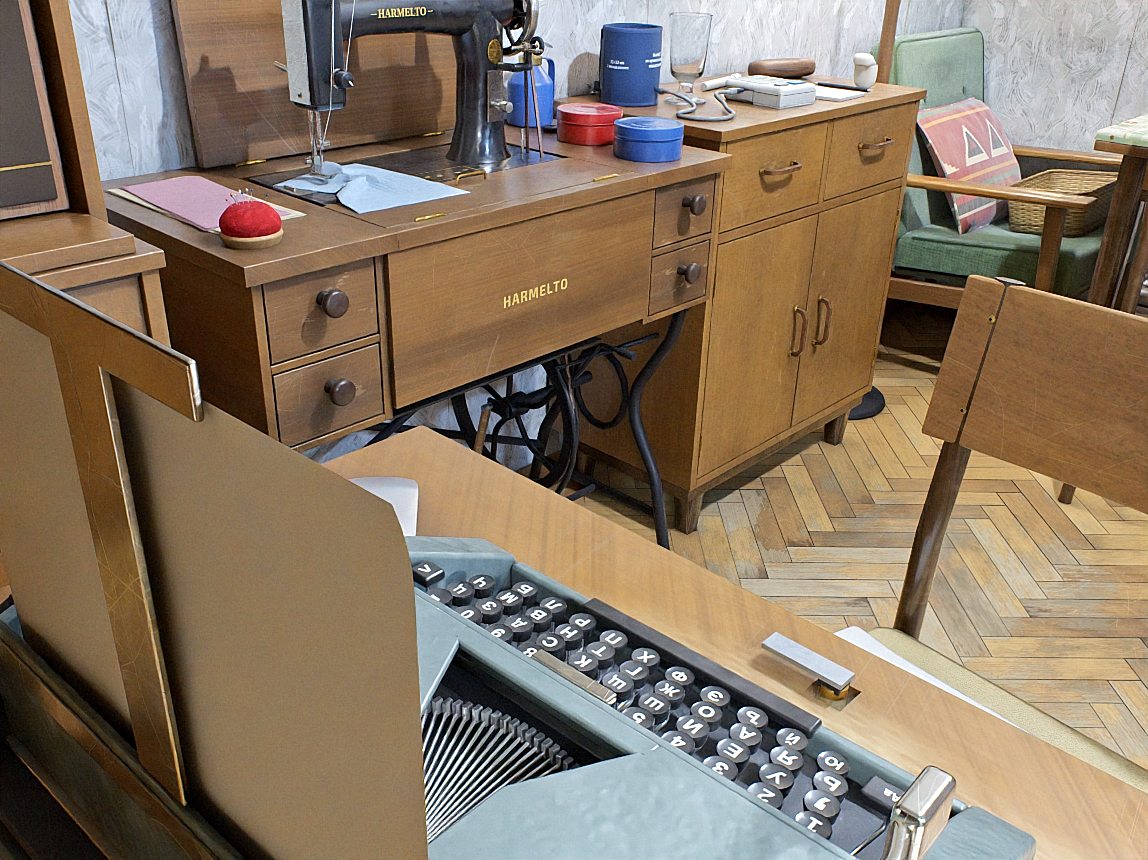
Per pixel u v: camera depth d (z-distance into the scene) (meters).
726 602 0.596
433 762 0.398
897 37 2.563
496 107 1.504
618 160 1.552
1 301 0.248
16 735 0.378
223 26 1.388
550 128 1.725
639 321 1.603
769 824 0.339
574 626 0.478
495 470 0.729
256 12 1.416
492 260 1.314
